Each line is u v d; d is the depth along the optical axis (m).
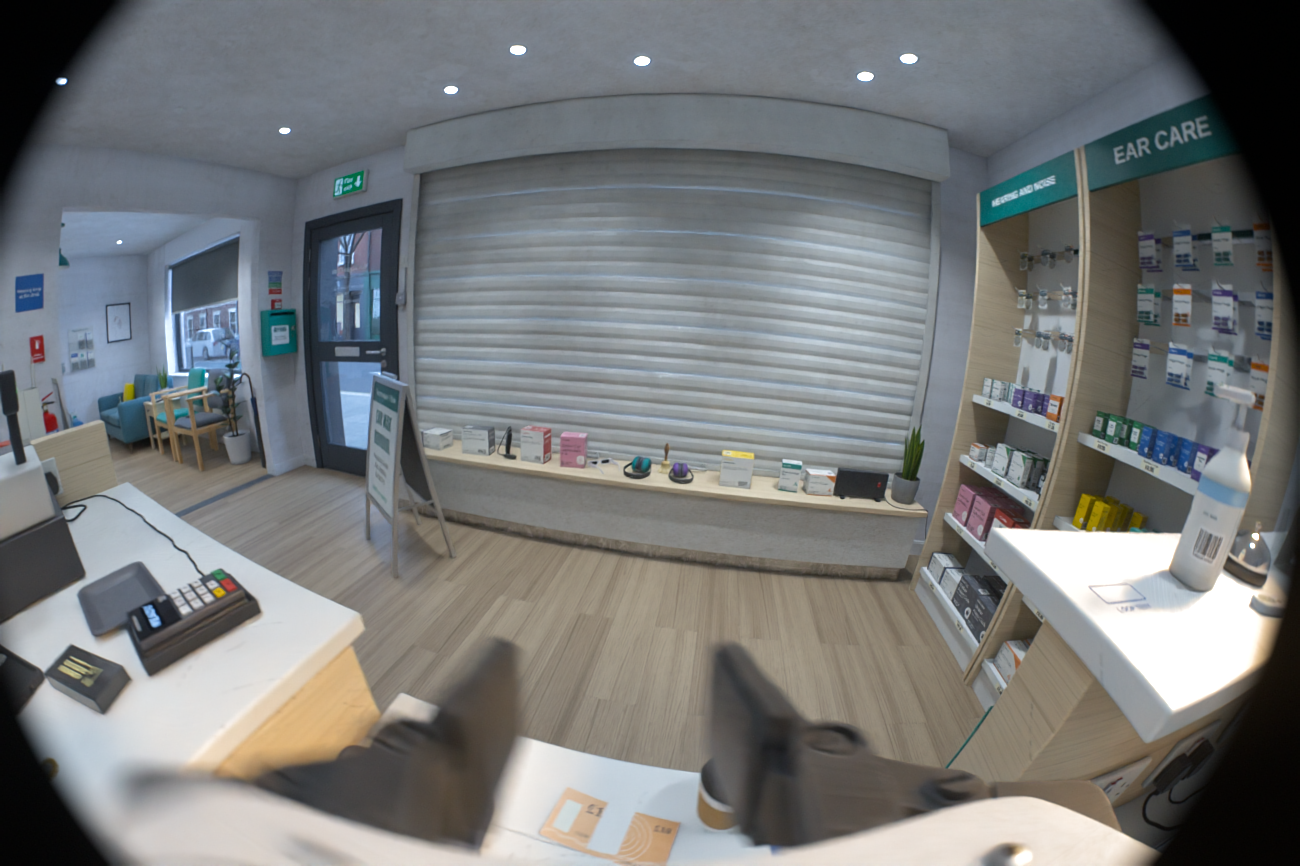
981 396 1.554
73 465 0.433
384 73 1.367
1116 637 0.146
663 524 2.167
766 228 2.005
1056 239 1.166
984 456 1.578
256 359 2.573
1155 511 0.685
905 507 1.905
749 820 0.057
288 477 2.826
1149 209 0.617
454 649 1.462
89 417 2.717
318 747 0.321
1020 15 0.563
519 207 2.228
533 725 1.169
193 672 0.254
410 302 2.449
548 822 0.332
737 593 1.961
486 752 0.062
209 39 0.663
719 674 0.085
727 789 0.068
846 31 1.023
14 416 0.187
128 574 0.331
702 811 0.323
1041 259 1.198
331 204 2.478
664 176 2.043
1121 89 0.543
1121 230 0.711
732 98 1.701
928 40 0.909
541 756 0.421
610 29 1.229
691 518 2.128
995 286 1.474
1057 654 0.206
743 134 1.747
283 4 0.688
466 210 2.287
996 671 1.101
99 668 0.175
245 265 2.800
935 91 1.215
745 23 1.114
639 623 1.728
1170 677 0.096
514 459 2.338
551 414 2.456
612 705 1.284
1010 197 1.152
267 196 2.256
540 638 1.590
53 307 0.870
